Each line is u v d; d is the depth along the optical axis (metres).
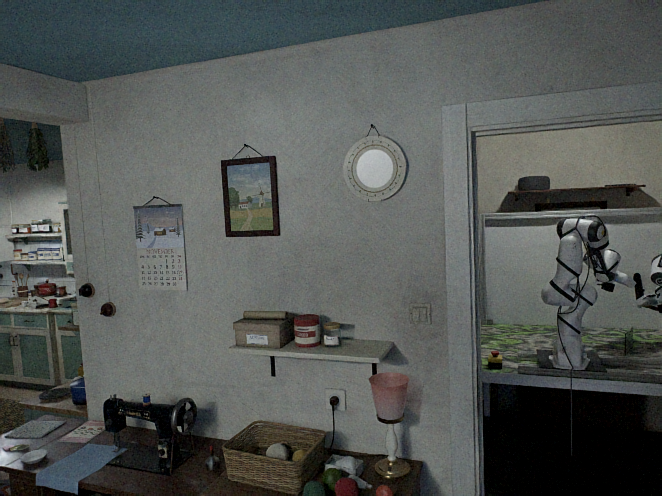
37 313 4.893
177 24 1.580
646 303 2.694
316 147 1.892
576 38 1.552
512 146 3.731
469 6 1.550
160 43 1.752
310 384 2.005
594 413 3.429
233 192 2.031
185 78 2.065
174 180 2.136
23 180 5.540
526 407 3.588
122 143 2.213
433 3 1.511
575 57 1.559
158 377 2.277
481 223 3.350
